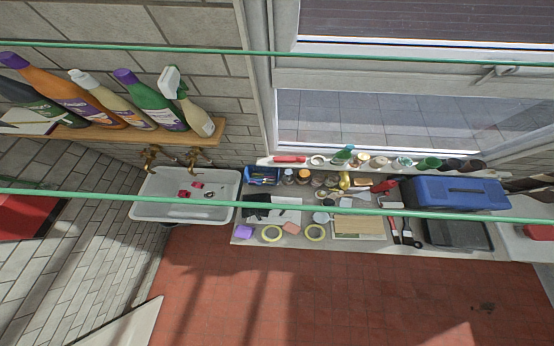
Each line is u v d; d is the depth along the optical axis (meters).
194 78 0.447
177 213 1.235
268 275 1.566
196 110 0.464
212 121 0.593
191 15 0.310
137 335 1.235
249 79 0.440
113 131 0.572
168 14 0.311
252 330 1.395
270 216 0.923
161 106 0.452
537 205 1.018
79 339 0.999
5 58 0.344
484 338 1.380
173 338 1.371
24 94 0.437
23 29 0.351
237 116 0.595
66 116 0.520
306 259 1.626
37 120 0.581
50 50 0.393
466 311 1.457
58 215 0.852
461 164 0.837
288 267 1.596
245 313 1.443
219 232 1.730
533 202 1.026
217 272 1.575
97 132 0.569
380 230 0.866
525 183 0.451
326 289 1.521
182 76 0.443
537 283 1.549
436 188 0.810
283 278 1.557
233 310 1.452
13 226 0.681
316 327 1.405
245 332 1.389
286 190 0.990
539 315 1.447
